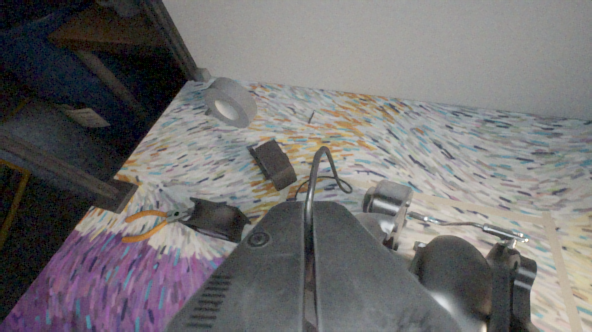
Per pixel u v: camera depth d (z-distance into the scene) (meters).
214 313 0.057
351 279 0.065
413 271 0.198
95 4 0.917
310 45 0.449
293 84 0.546
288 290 0.062
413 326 0.053
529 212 0.352
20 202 1.518
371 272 0.067
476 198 0.371
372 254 0.074
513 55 0.369
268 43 0.470
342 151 0.441
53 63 1.003
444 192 0.380
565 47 0.342
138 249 0.376
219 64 0.555
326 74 0.496
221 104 0.471
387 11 0.364
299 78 0.525
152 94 1.413
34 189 1.563
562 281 0.303
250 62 0.525
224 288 0.064
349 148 0.443
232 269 0.070
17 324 0.335
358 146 0.443
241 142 0.474
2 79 2.309
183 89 0.581
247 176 0.430
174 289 0.340
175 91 1.835
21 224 1.431
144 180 0.446
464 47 0.378
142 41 0.736
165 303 0.331
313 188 0.103
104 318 0.328
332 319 0.055
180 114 0.534
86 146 1.729
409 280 0.064
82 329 0.324
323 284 0.064
